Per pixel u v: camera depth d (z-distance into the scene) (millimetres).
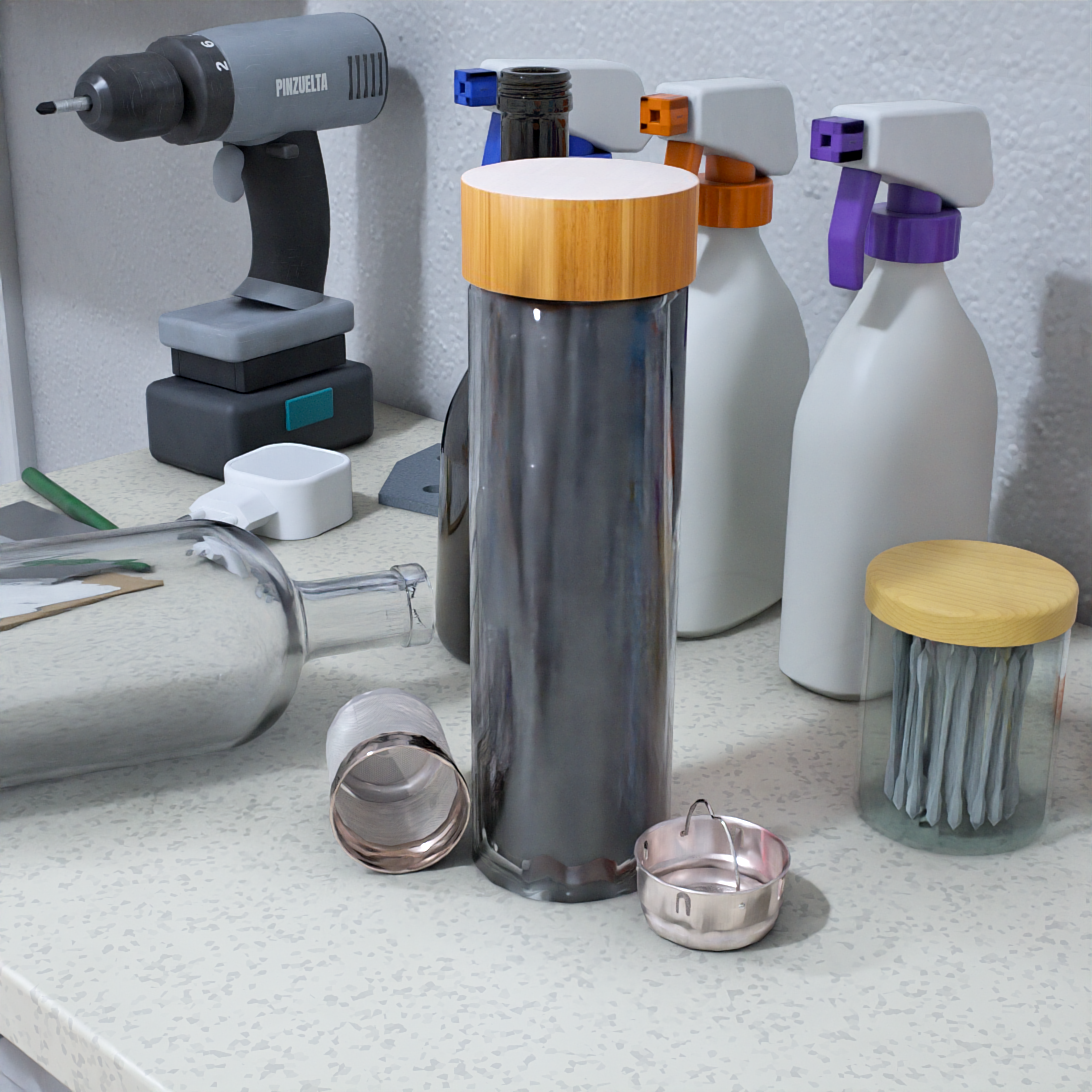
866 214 724
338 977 599
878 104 730
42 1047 596
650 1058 561
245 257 1258
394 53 1105
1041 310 847
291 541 961
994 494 888
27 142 1415
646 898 619
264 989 593
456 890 649
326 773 727
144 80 947
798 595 784
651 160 986
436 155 1101
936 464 765
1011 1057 563
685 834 645
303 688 798
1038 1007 587
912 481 758
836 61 890
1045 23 810
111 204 1356
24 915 632
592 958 610
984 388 778
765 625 865
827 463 755
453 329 1129
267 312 1057
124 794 711
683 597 837
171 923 628
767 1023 578
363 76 1050
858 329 756
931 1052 565
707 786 720
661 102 759
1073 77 808
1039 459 867
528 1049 565
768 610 882
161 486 1038
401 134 1118
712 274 813
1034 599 648
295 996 589
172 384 1055
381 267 1162
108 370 1414
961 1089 549
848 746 752
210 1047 565
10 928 624
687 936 612
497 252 569
